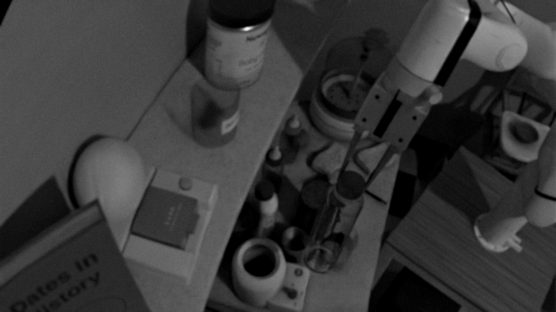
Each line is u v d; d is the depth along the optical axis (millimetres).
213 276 461
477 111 2380
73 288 247
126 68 398
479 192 1407
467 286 1217
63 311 249
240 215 901
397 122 593
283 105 609
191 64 570
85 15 266
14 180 234
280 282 921
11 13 156
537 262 1366
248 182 527
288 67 649
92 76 326
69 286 241
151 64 463
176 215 427
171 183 445
